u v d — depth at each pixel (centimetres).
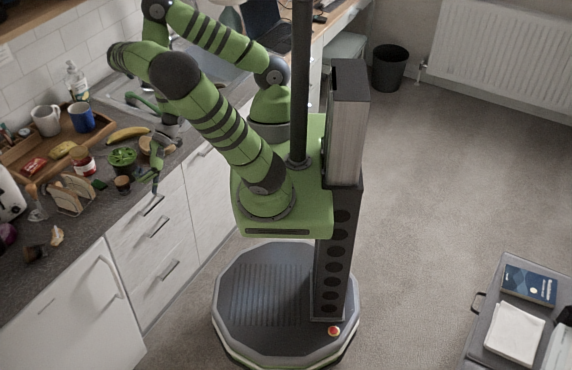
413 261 271.0
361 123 144.4
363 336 240.1
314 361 206.8
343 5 312.3
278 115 172.0
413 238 281.9
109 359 203.3
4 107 189.7
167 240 212.4
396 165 322.8
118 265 188.6
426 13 355.5
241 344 208.1
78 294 171.3
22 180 177.2
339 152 152.2
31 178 181.2
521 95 347.4
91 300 178.7
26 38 187.1
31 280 152.8
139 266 201.2
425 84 386.0
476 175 318.1
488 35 332.8
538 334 190.4
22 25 159.4
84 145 190.9
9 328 149.3
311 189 160.2
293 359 204.2
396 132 345.6
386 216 292.7
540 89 339.4
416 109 364.0
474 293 258.0
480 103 370.8
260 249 241.8
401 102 369.4
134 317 216.1
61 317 168.0
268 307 220.0
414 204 299.7
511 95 350.8
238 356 213.1
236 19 272.0
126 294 203.3
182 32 159.2
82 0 175.3
